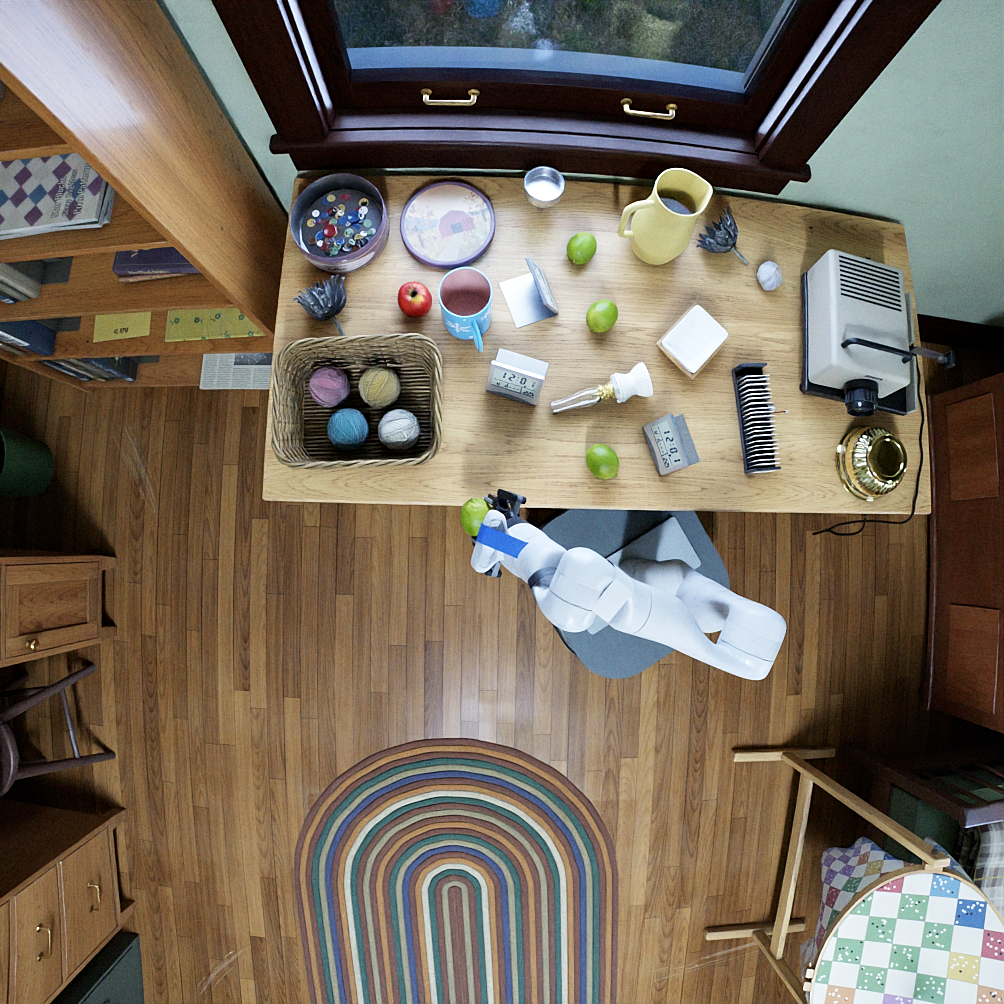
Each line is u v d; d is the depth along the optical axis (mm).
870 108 915
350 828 1789
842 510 1183
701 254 1215
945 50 753
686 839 1838
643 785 1849
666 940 1803
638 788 1847
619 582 760
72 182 839
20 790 1737
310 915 1757
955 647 1725
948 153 996
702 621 1035
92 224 847
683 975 1792
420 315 1146
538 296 1189
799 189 1215
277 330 1161
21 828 1481
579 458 1167
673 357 1154
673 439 1107
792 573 1928
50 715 1769
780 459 1185
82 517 1835
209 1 722
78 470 1847
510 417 1167
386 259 1183
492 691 1854
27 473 1693
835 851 1423
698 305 1166
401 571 1873
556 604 758
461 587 1877
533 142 1082
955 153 992
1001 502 1565
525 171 1231
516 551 864
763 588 1919
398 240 1188
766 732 1880
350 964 1743
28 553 1501
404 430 1079
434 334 1174
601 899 1803
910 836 1170
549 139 1084
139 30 660
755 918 1821
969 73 789
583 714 1861
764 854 1843
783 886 1669
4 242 861
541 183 1140
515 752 1836
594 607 758
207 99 884
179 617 1826
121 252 1099
